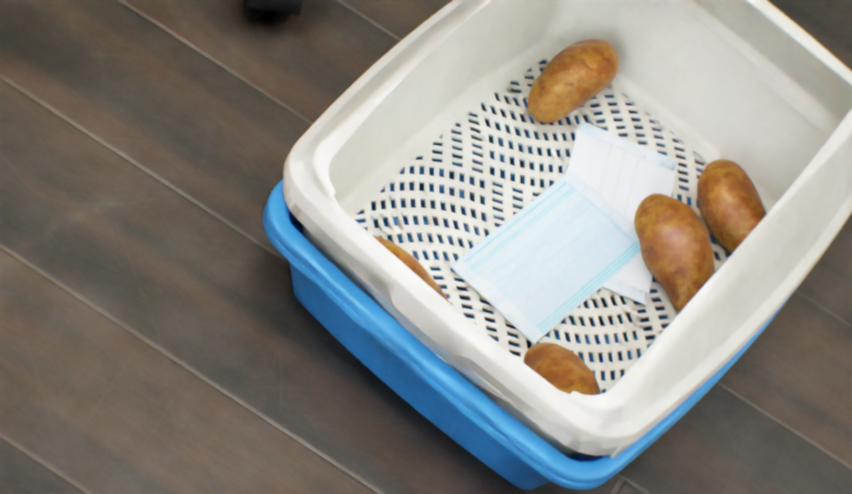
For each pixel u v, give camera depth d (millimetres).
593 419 1809
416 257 2055
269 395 1932
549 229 2048
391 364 1943
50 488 1814
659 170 2137
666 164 2144
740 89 2145
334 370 1968
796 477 2059
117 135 2045
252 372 1940
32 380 1868
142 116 2067
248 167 2071
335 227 1852
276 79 2144
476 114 2117
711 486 2022
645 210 2049
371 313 1883
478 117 2113
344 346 1987
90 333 1912
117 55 2101
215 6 2175
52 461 1829
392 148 2048
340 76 2172
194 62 2125
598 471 1860
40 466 1823
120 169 2024
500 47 2138
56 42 2087
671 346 1830
